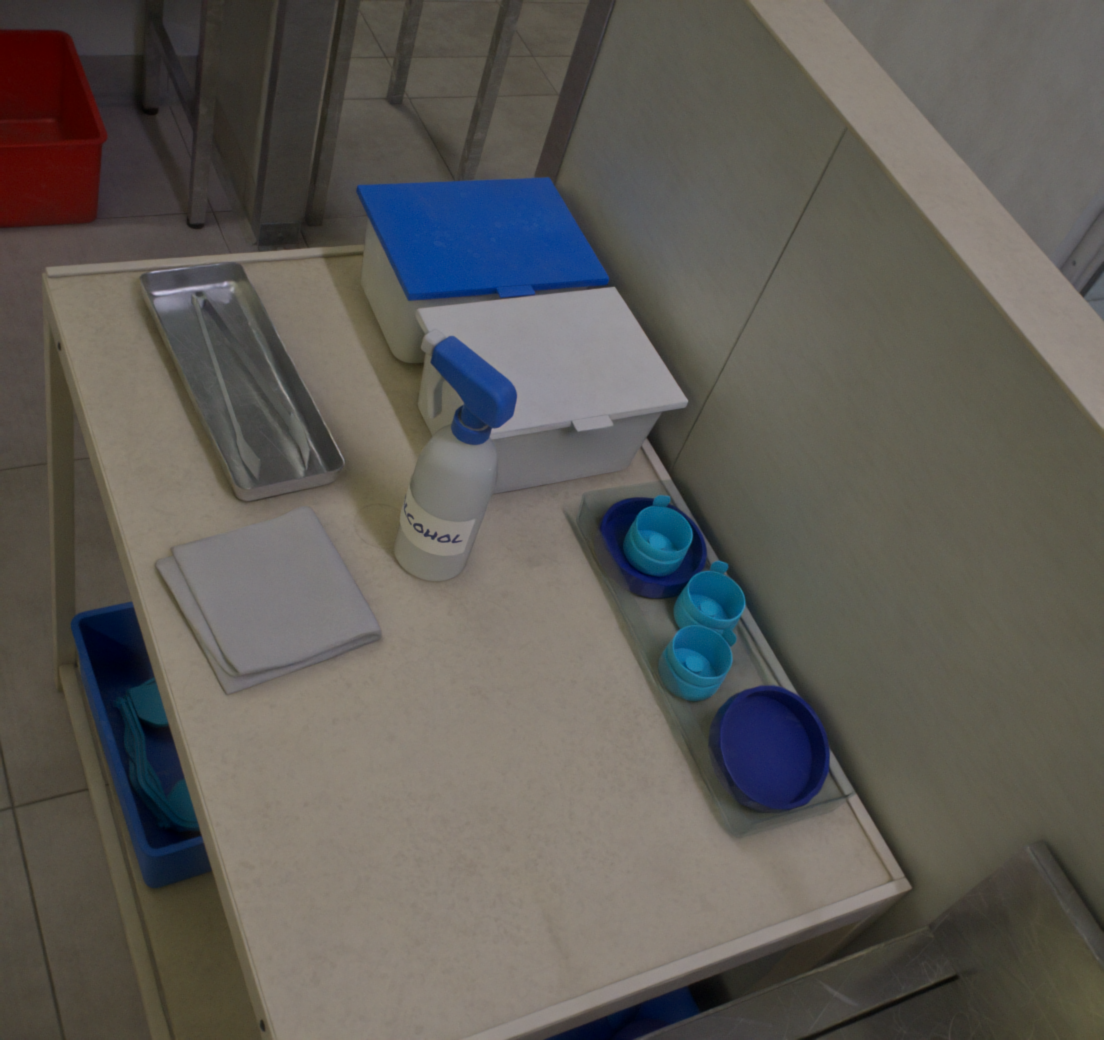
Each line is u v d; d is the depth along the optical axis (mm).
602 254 1471
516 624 1234
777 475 1253
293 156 2505
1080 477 941
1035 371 961
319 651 1143
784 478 1244
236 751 1080
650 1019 1393
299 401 1327
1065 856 1012
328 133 2556
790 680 1289
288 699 1122
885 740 1177
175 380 1312
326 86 2494
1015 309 977
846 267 1121
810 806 1193
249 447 1242
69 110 2637
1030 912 1015
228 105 2668
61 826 1813
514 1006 1009
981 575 1041
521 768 1139
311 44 2328
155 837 1744
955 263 1012
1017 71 2527
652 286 1391
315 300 1436
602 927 1067
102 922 1747
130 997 1698
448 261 1350
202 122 2442
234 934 1015
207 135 2469
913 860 1171
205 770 1063
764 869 1140
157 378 1308
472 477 1134
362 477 1297
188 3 2705
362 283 1457
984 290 988
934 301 1037
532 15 3482
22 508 2116
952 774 1108
